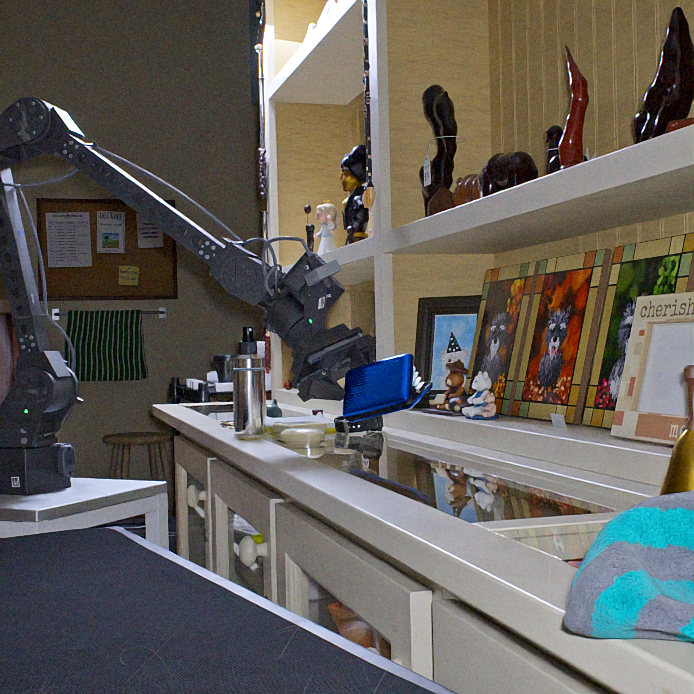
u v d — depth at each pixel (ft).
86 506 4.806
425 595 2.865
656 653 1.488
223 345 18.400
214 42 18.369
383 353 5.635
